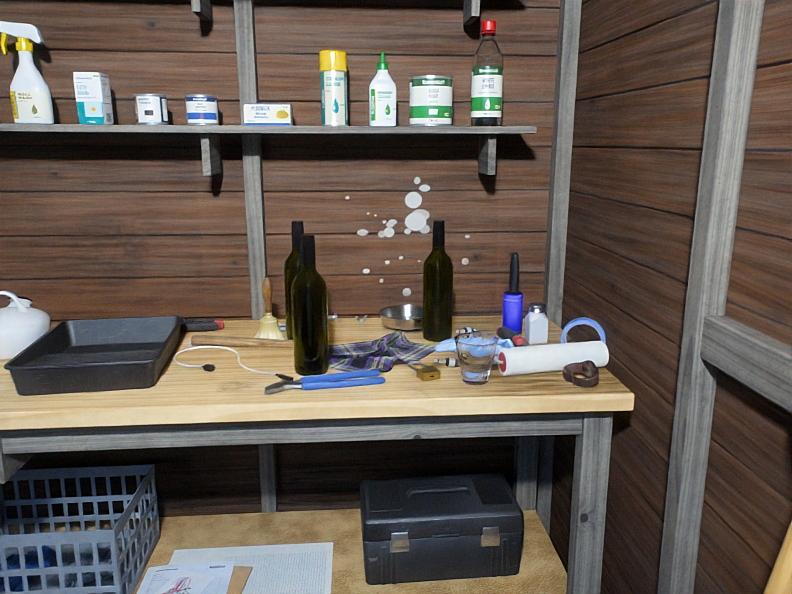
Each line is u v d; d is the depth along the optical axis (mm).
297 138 1736
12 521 1748
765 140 940
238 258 1799
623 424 1446
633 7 1367
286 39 1678
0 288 1773
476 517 1580
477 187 1800
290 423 1292
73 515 1939
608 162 1506
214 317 1840
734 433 1026
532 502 1913
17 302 1484
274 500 1927
